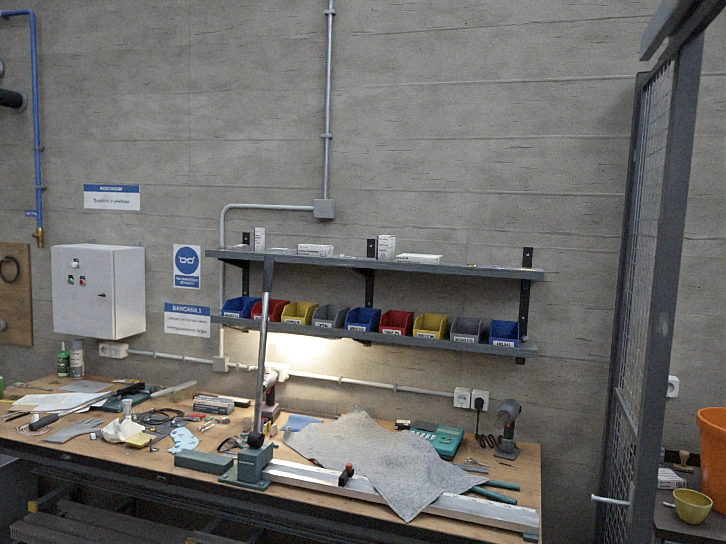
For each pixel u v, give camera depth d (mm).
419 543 1620
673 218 1330
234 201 2487
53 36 2705
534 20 2022
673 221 1331
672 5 1033
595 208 2024
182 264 2607
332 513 1646
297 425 2243
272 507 1766
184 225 2583
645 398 1392
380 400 2367
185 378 2672
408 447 1978
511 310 2156
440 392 2260
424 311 2265
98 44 2628
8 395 2480
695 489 1796
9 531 2716
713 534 1541
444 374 2267
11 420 2204
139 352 2714
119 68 2605
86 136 2706
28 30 2749
